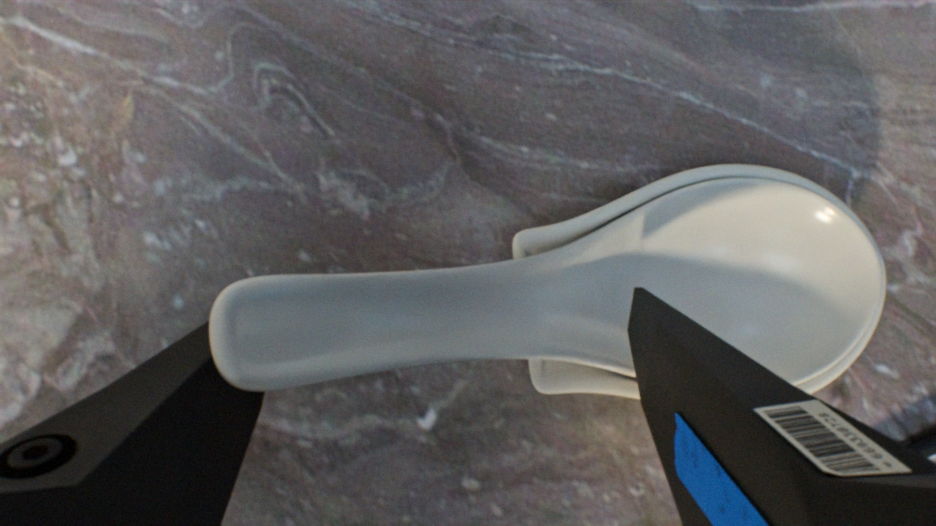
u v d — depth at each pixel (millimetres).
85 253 148
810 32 166
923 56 167
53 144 151
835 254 144
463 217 154
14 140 150
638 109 161
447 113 157
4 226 148
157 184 151
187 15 157
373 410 147
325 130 155
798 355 140
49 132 151
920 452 149
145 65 155
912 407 155
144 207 150
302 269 150
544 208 156
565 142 158
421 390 148
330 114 156
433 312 111
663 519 148
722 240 147
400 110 157
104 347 146
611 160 158
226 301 94
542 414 149
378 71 158
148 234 149
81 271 147
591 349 128
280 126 155
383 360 103
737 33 165
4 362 144
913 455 77
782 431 81
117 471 77
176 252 149
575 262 131
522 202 156
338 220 152
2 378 143
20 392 143
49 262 147
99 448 77
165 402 87
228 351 93
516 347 117
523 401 150
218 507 104
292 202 152
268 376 95
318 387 147
